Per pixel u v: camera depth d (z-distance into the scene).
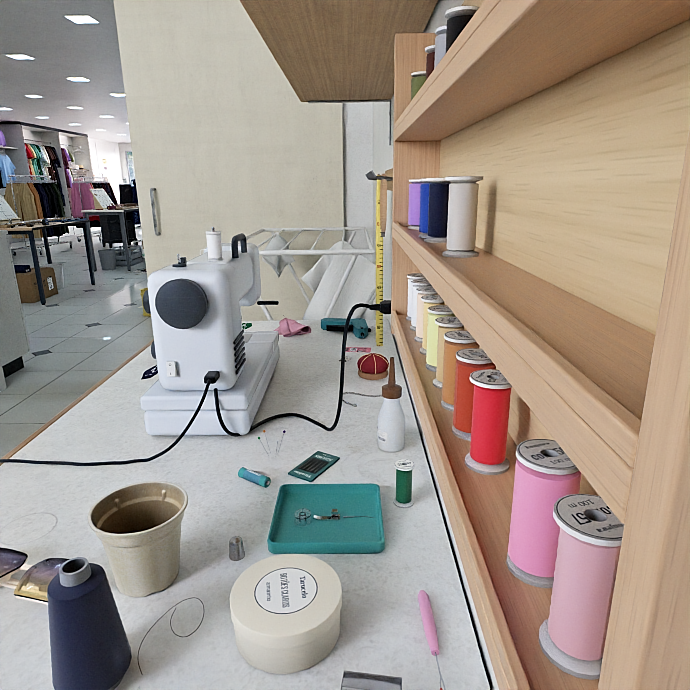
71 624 0.394
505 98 0.309
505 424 0.298
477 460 0.306
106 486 0.718
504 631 0.188
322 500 0.672
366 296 2.000
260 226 2.687
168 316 0.769
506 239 0.355
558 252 0.266
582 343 0.172
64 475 0.747
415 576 0.546
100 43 5.268
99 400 1.008
